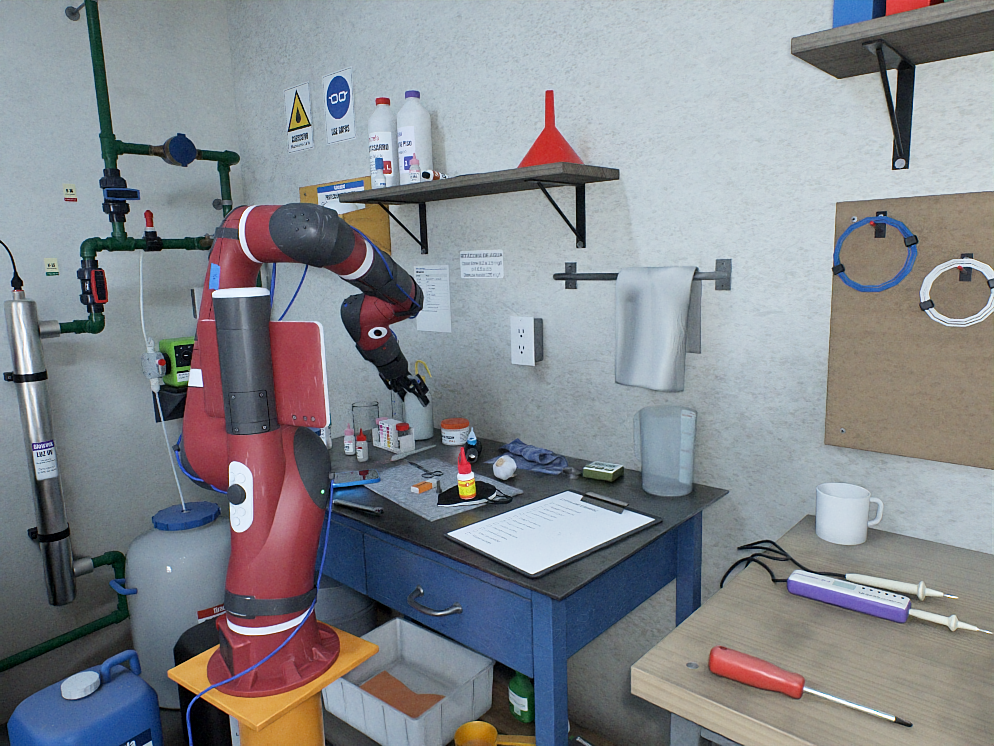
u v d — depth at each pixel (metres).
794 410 1.258
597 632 1.168
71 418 2.128
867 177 1.124
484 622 1.109
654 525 1.184
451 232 1.789
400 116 1.683
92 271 1.937
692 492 1.339
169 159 2.089
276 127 2.268
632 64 1.376
